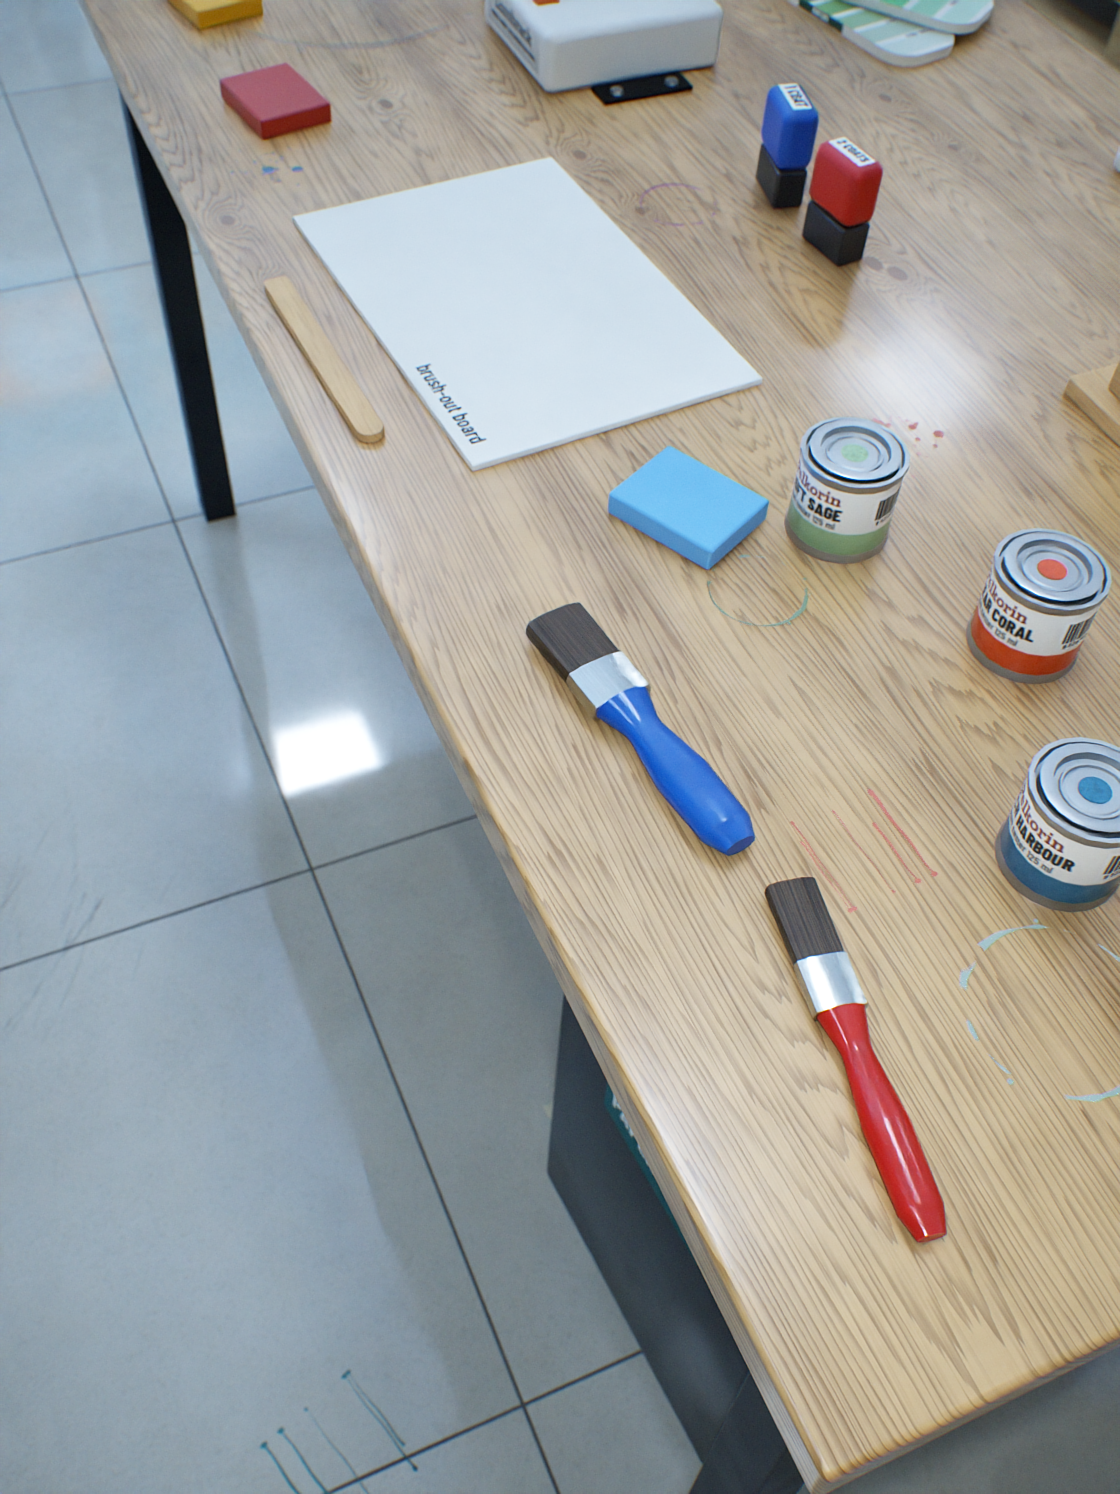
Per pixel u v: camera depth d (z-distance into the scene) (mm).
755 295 1014
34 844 1593
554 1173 1351
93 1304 1288
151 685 1745
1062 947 687
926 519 874
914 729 769
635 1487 1216
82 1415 1231
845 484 802
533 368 941
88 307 2214
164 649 1782
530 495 871
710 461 899
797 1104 630
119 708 1720
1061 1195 610
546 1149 1399
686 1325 1121
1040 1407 1271
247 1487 1202
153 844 1600
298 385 927
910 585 838
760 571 839
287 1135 1396
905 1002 665
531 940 1545
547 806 725
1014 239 1074
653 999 659
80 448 2009
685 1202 602
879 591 833
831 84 1211
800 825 725
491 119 1149
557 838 713
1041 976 677
